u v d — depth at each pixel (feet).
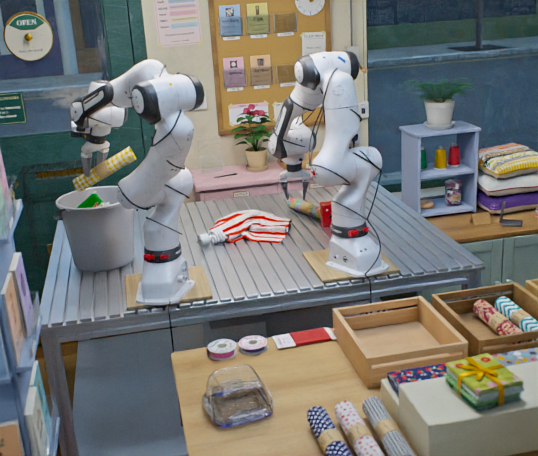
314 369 6.451
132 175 7.401
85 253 8.537
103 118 7.870
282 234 9.389
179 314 7.680
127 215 8.593
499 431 5.089
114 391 9.742
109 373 10.198
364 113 12.595
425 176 12.050
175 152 7.041
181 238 9.564
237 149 12.438
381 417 5.419
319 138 12.681
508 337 6.248
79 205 8.694
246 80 12.077
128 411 9.269
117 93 7.345
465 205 12.566
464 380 5.157
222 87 12.030
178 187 7.635
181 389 6.264
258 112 11.735
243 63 11.967
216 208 10.721
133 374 10.134
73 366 12.016
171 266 7.708
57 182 11.979
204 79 11.969
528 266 11.763
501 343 6.252
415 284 8.196
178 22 11.612
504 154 12.384
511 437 5.127
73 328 7.486
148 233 7.682
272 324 11.329
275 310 7.896
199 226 9.982
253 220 9.821
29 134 11.691
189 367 6.610
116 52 11.558
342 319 6.710
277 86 12.214
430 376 5.706
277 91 12.239
